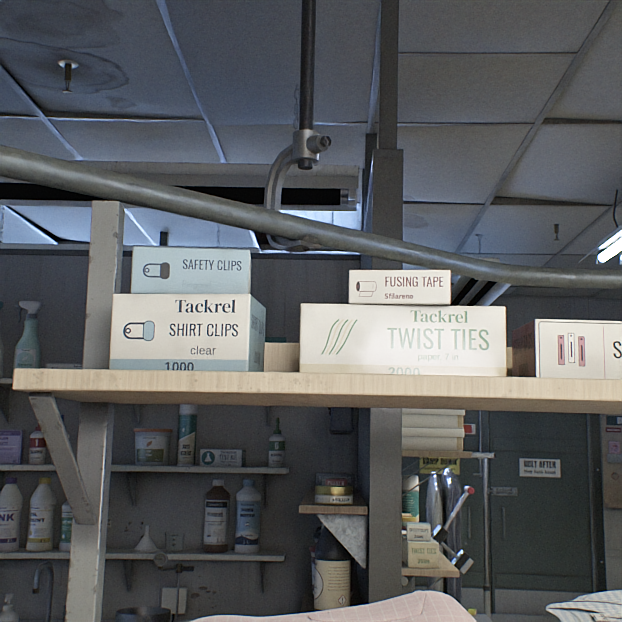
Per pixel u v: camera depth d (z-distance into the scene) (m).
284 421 3.646
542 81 3.256
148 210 5.117
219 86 3.311
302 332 0.916
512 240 5.604
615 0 2.691
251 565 3.572
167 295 0.911
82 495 0.986
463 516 7.517
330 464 3.620
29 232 5.733
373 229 2.387
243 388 0.830
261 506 3.602
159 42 3.007
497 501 7.529
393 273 0.917
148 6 2.771
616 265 6.331
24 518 3.612
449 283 0.911
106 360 1.057
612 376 0.912
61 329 3.713
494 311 0.913
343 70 3.176
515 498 7.531
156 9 2.794
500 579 7.433
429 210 4.983
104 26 2.887
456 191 4.563
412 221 5.167
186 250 0.926
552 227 5.284
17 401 3.676
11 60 3.211
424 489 7.552
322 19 2.806
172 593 3.529
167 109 3.607
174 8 2.772
